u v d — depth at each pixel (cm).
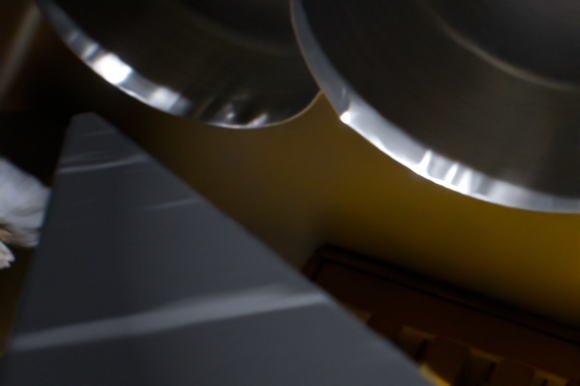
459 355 30.4
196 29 25.4
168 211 5.5
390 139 21.0
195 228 5.3
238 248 5.0
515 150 22.2
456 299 31.8
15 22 28.0
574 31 22.7
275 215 31.8
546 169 21.8
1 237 29.4
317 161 29.1
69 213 5.6
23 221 29.0
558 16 22.5
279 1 24.5
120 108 29.7
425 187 28.7
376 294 31.2
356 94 20.7
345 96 20.4
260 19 25.1
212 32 25.6
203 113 23.8
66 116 30.8
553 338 31.5
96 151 6.6
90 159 6.4
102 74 23.3
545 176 21.6
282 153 29.3
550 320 32.1
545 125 22.9
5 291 41.3
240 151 29.7
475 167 21.6
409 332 33.9
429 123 21.8
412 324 30.7
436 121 22.0
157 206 5.6
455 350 30.5
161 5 25.1
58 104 30.4
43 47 28.5
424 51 22.7
